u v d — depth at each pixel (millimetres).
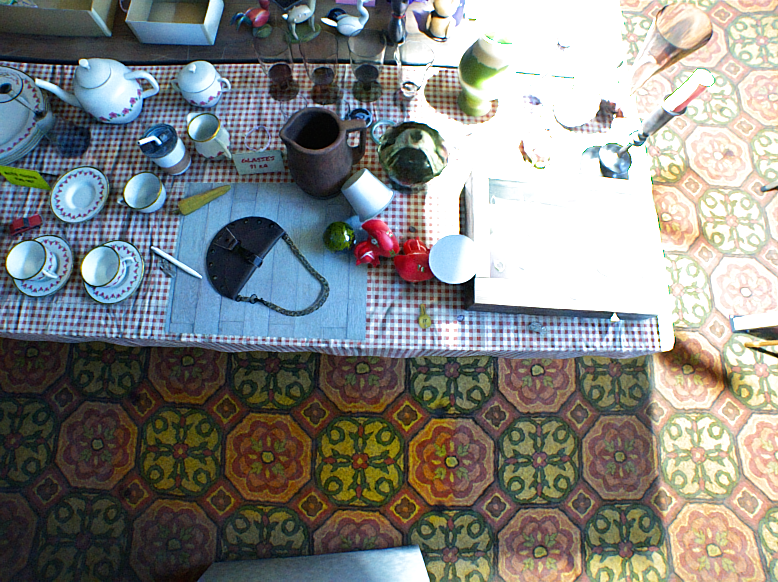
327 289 813
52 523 1348
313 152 684
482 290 738
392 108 913
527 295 738
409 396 1490
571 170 891
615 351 808
